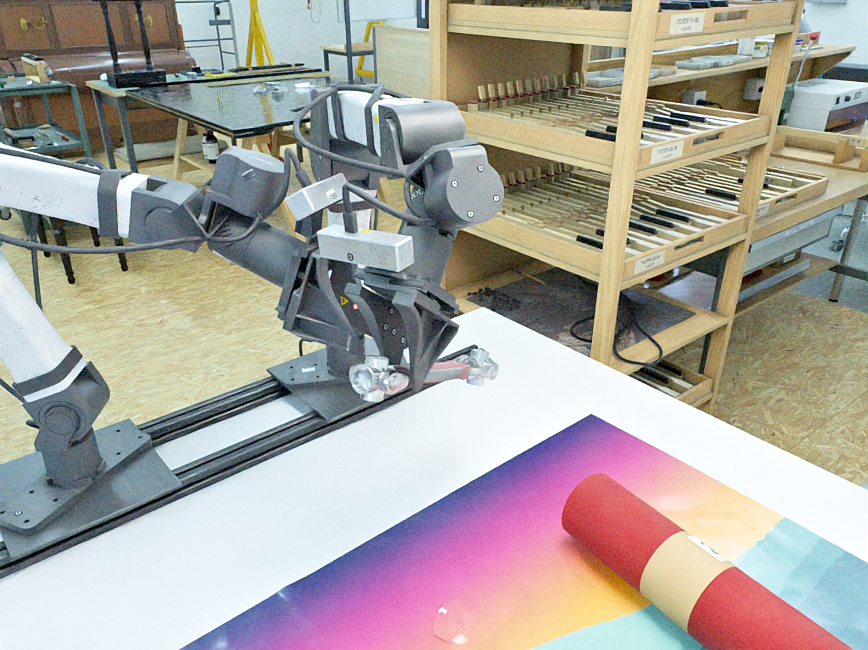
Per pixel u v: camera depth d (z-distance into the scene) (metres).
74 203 0.737
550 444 1.044
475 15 1.607
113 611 0.781
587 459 1.012
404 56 5.100
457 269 2.050
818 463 2.356
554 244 1.622
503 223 1.735
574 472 0.986
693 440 1.054
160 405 2.680
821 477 0.979
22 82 4.227
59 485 0.897
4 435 2.517
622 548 0.771
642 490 0.952
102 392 0.886
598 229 1.659
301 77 5.115
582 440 1.053
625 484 0.963
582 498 0.823
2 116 7.428
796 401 2.689
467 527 0.890
